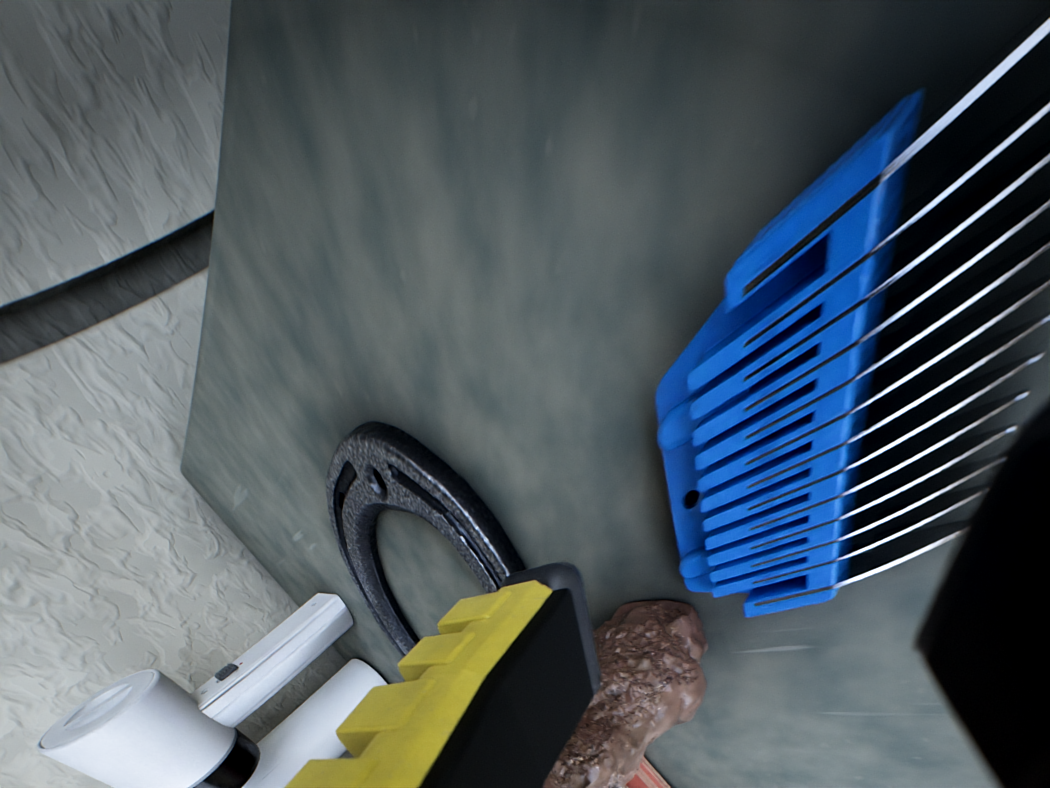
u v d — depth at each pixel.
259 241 0.127
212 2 0.273
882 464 0.076
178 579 0.290
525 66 0.078
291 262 0.125
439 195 0.094
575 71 0.075
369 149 0.098
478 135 0.086
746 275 0.067
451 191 0.093
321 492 0.191
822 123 0.066
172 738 0.213
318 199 0.110
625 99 0.074
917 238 0.067
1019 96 0.060
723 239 0.075
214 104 0.276
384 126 0.094
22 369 0.246
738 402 0.075
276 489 0.214
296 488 0.202
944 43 0.060
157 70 0.263
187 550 0.291
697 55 0.069
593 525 0.119
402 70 0.088
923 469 0.076
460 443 0.127
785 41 0.065
